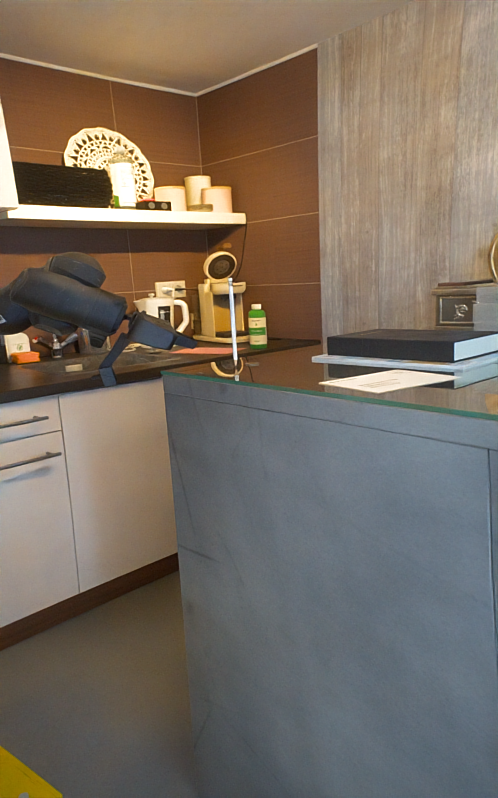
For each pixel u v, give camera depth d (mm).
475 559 754
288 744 1075
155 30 2037
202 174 2762
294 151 2374
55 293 1050
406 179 2066
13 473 1711
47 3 1836
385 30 2047
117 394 1892
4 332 1334
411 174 2052
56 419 1772
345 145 2211
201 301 2610
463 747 825
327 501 905
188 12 1923
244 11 1939
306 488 930
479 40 1854
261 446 985
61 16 1918
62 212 2088
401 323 2168
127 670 1693
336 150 2240
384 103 2083
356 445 846
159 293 2674
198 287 2613
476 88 1875
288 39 2176
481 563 749
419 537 803
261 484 1002
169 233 2687
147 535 2023
